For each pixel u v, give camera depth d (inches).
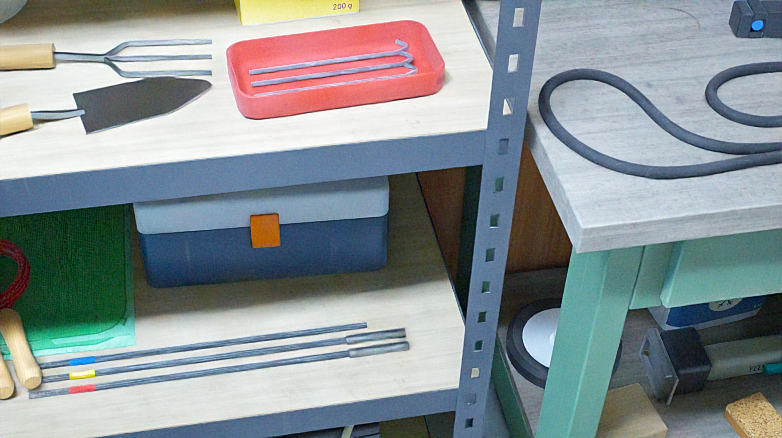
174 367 53.80
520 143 43.34
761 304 71.04
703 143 43.13
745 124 44.47
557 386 53.24
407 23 46.02
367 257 58.03
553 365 53.51
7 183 39.94
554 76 45.92
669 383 65.17
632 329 70.61
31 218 61.02
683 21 50.13
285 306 56.93
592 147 43.31
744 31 48.93
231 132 42.12
